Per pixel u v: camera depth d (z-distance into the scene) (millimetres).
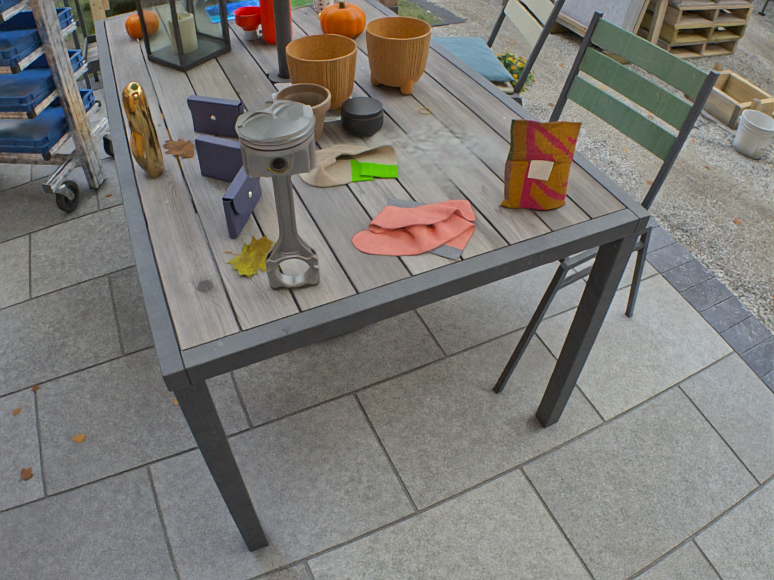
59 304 1884
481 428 1584
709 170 2482
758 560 1285
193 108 1175
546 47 3349
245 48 1555
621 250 1096
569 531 1375
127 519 1384
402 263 956
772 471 1456
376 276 926
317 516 1410
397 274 929
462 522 1399
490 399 1648
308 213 1048
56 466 1474
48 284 1950
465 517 1408
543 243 982
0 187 2372
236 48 1538
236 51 1523
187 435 1559
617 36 1456
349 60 1157
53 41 1842
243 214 992
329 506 1429
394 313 915
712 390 1655
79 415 1589
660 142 1420
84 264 2019
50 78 1945
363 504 1433
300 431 1575
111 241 2103
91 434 1549
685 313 1871
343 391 1666
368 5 1771
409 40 1211
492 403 1639
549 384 1486
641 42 1401
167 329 849
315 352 1759
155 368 1710
